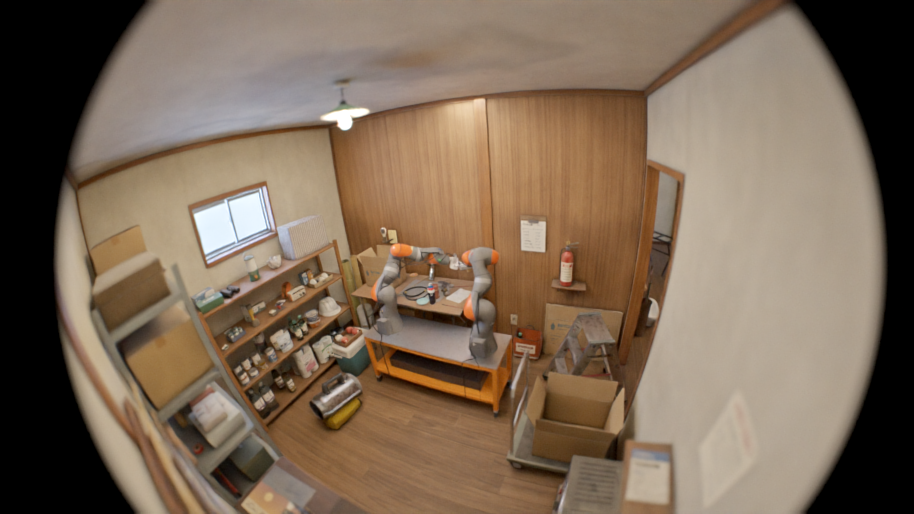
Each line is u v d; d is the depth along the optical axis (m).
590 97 2.090
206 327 1.689
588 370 2.804
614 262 2.559
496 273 3.080
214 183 1.969
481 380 2.429
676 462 0.805
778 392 0.376
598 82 1.761
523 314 3.152
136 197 1.292
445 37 0.912
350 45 0.842
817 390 0.251
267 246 2.602
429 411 2.507
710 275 0.872
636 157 2.139
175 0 0.213
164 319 0.972
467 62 1.298
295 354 2.641
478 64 1.350
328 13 0.562
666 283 1.414
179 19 0.280
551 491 1.702
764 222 0.523
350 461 1.993
